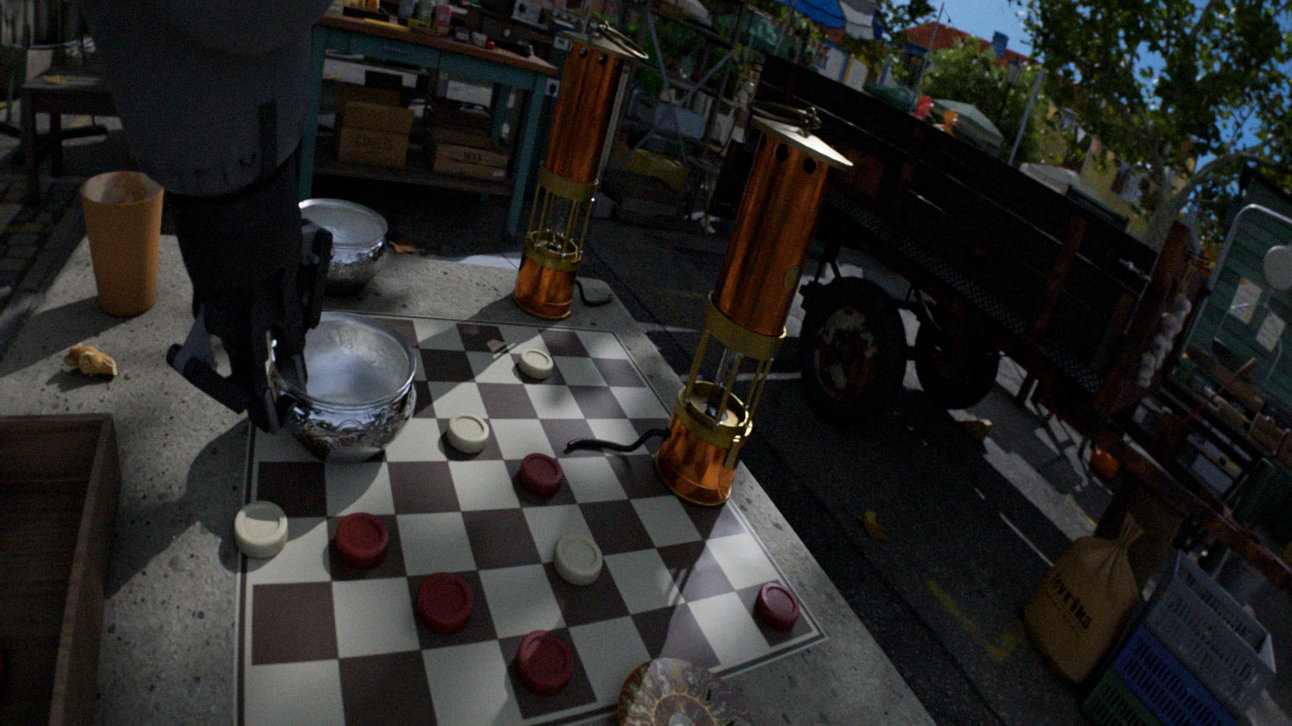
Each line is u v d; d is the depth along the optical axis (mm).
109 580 268
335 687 286
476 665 332
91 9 166
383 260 619
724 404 492
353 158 2607
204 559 309
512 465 488
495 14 2762
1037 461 3239
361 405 388
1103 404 1510
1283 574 1420
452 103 3700
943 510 2348
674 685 350
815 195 432
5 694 191
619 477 523
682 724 329
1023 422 3754
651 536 475
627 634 389
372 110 2524
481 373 579
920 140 2045
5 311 1332
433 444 473
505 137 5017
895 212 2151
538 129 3558
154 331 445
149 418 371
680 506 518
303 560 341
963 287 1949
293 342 368
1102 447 1842
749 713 348
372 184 3140
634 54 600
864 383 2507
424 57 2465
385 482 421
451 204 3270
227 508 345
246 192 263
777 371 2913
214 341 468
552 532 443
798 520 1965
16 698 193
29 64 2556
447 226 2993
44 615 229
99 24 172
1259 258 4363
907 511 2245
